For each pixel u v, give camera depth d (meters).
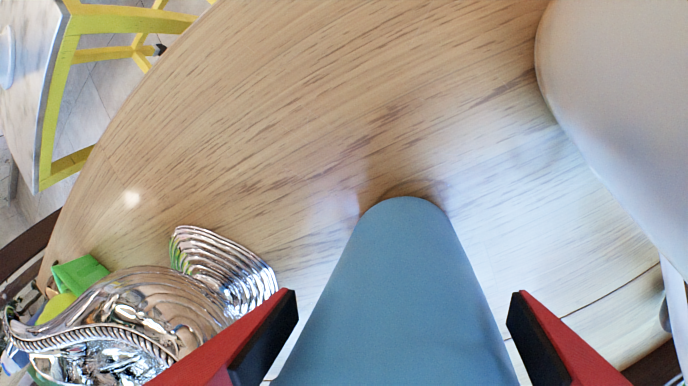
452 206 0.127
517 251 0.131
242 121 0.126
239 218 0.151
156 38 0.896
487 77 0.100
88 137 1.185
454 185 0.123
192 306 0.109
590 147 0.054
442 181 0.123
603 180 0.055
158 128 0.136
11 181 1.559
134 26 0.301
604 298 0.135
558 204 0.116
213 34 0.109
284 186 0.138
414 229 0.090
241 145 0.132
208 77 0.119
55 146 1.287
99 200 0.174
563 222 0.119
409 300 0.057
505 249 0.132
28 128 0.247
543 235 0.124
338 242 0.147
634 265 0.120
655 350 0.152
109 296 0.093
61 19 0.169
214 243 0.157
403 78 0.107
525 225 0.124
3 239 1.574
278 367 0.220
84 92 1.062
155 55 0.855
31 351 0.060
